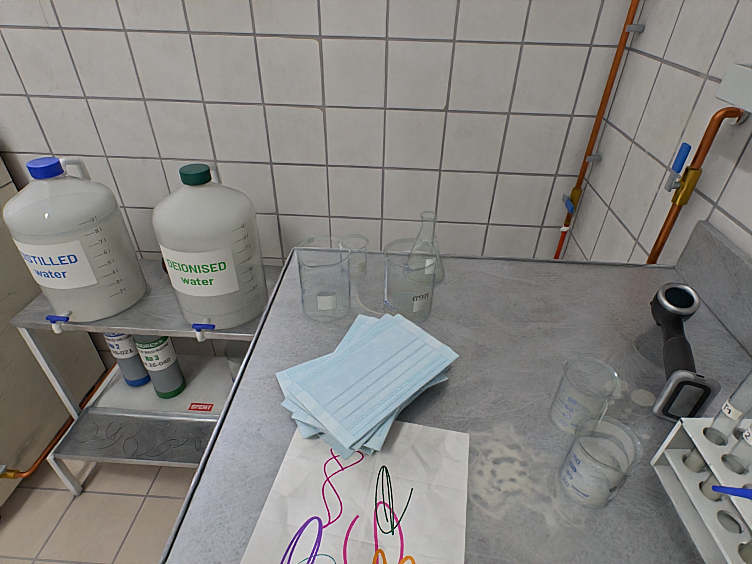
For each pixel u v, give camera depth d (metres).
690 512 0.393
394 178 1.167
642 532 0.381
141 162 1.182
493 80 1.014
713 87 0.674
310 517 0.384
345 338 0.538
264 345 0.558
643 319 0.616
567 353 0.558
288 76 1.034
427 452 0.438
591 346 0.570
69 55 1.036
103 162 1.189
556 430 0.464
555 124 1.062
